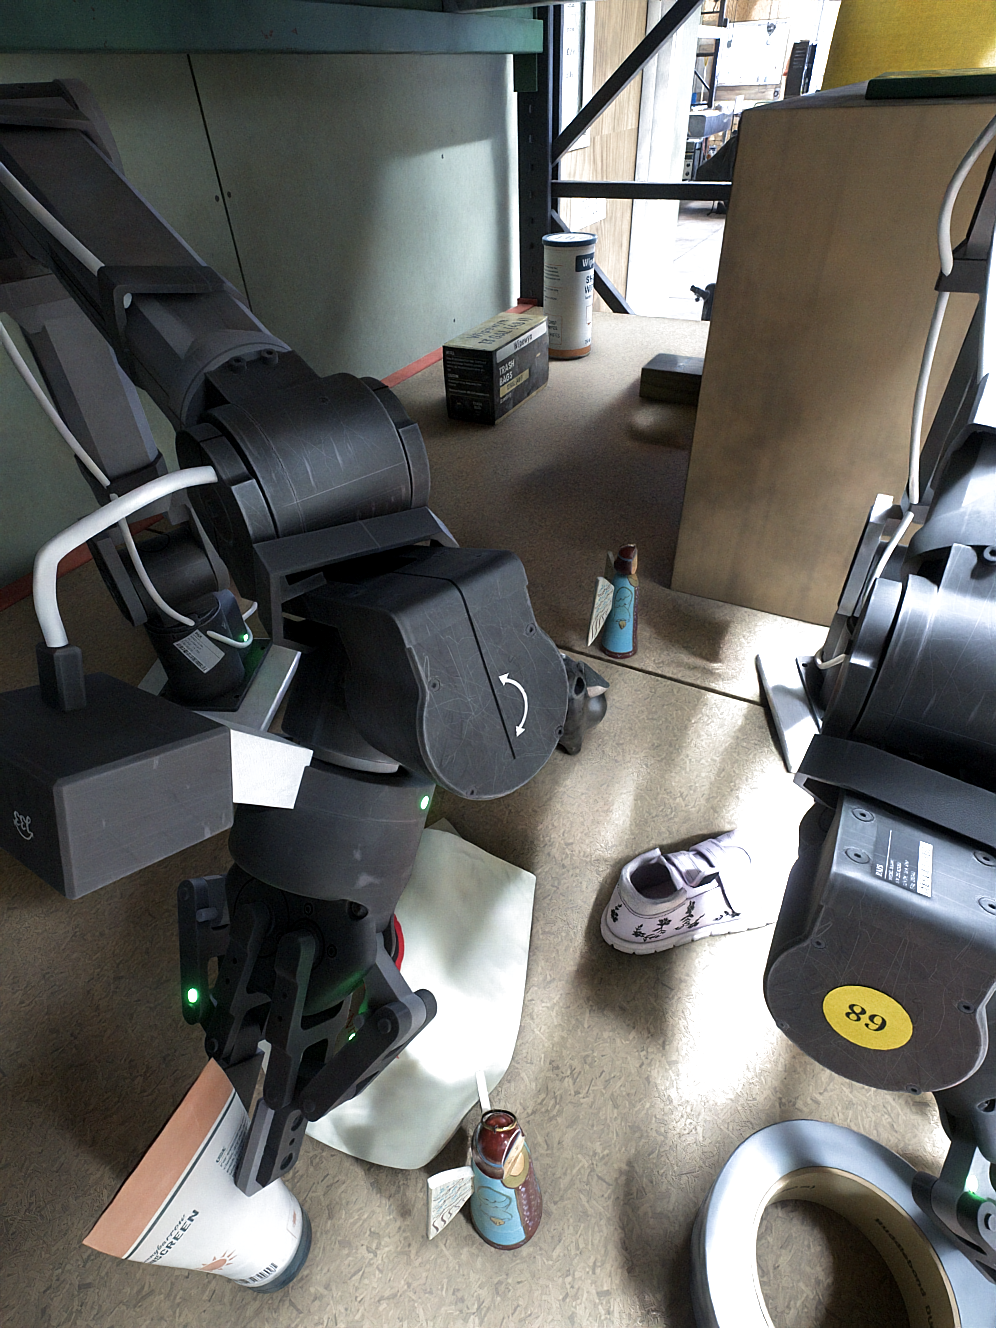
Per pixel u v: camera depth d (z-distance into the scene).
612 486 0.946
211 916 0.299
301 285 1.150
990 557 0.215
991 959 0.178
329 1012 0.282
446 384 1.122
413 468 0.243
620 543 0.830
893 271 0.499
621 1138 0.367
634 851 0.501
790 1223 0.337
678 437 1.064
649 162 2.463
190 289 0.262
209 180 0.953
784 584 0.685
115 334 0.261
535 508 0.906
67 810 0.155
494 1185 0.286
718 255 6.730
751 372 0.583
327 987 0.260
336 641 0.256
